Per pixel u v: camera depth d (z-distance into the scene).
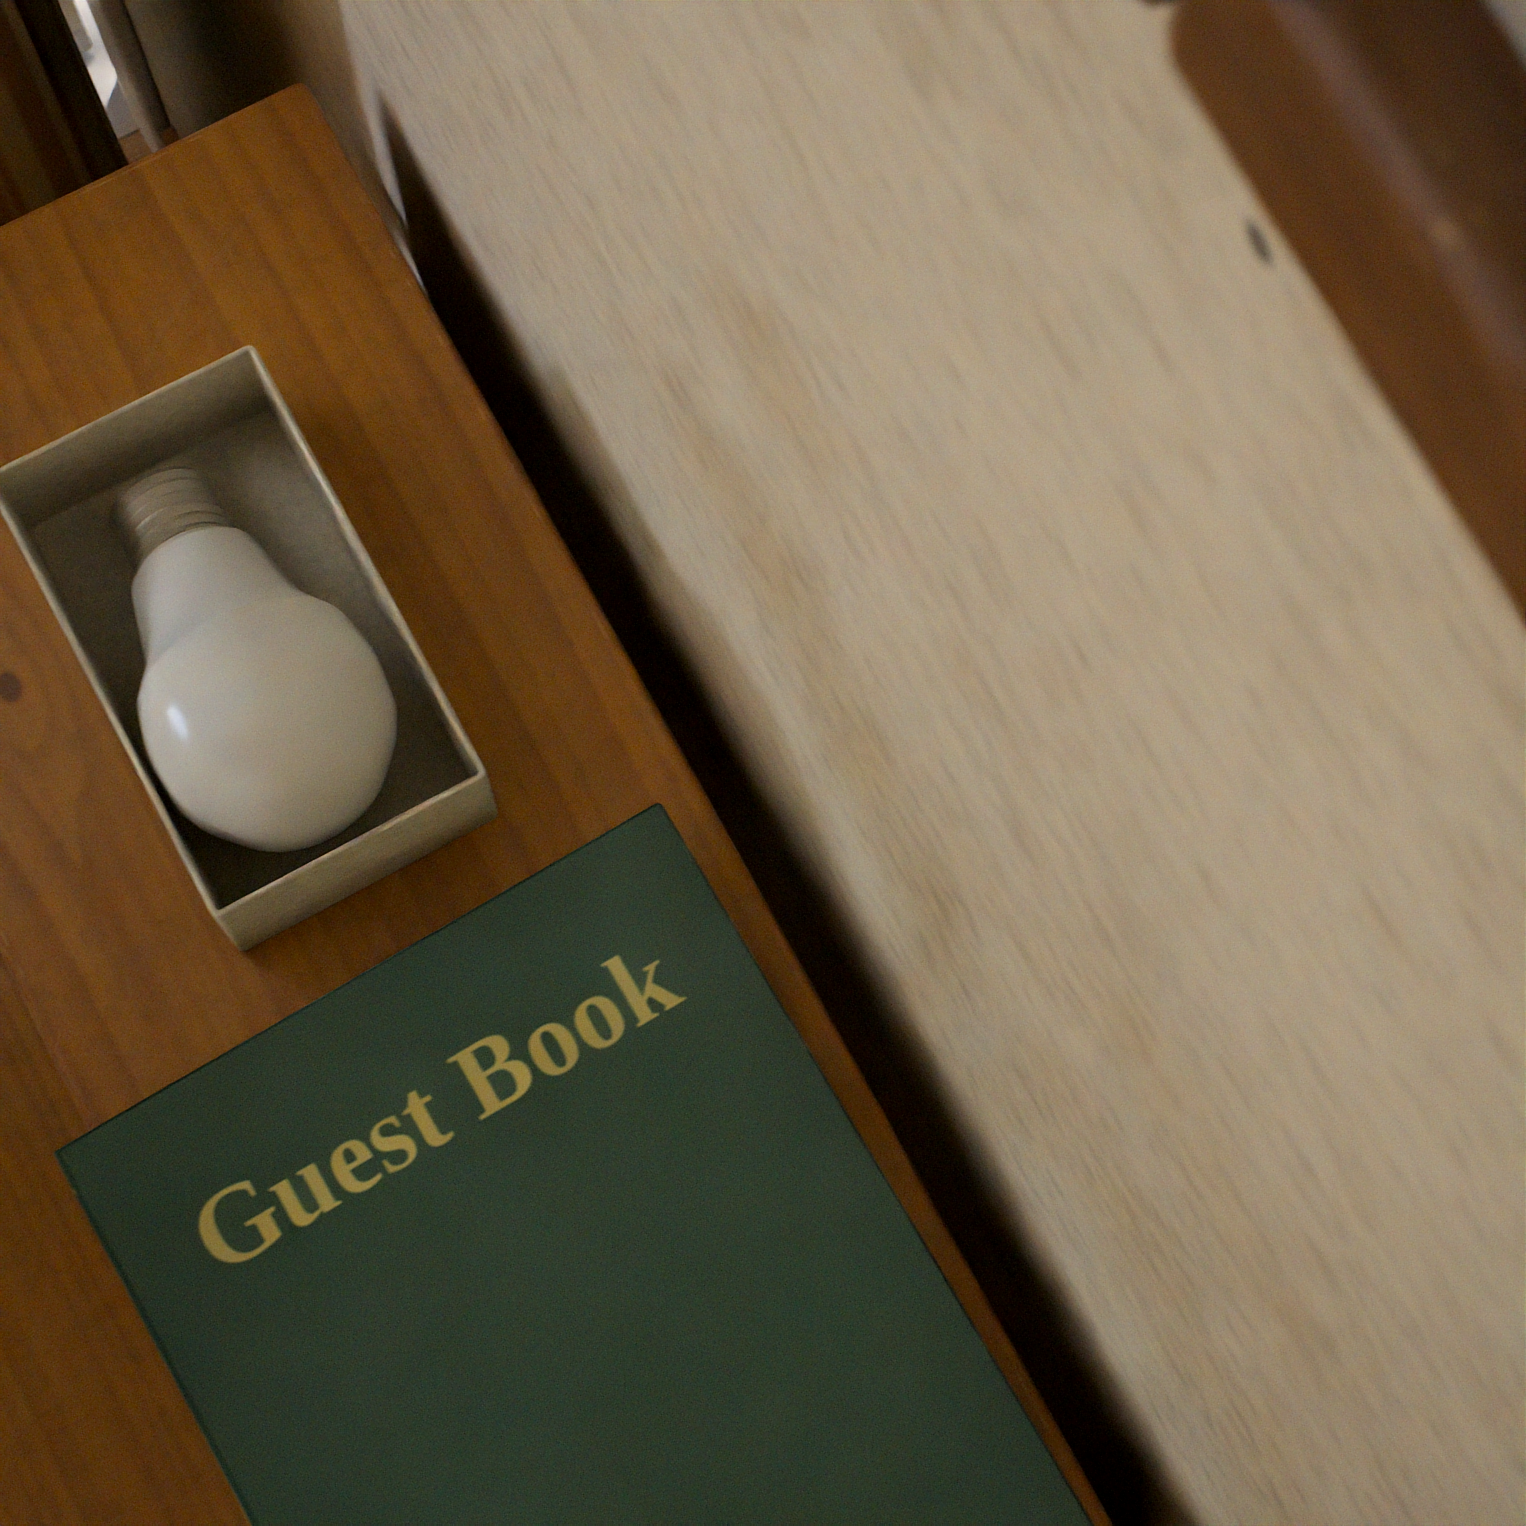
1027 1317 0.857
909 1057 0.822
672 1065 0.767
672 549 0.772
